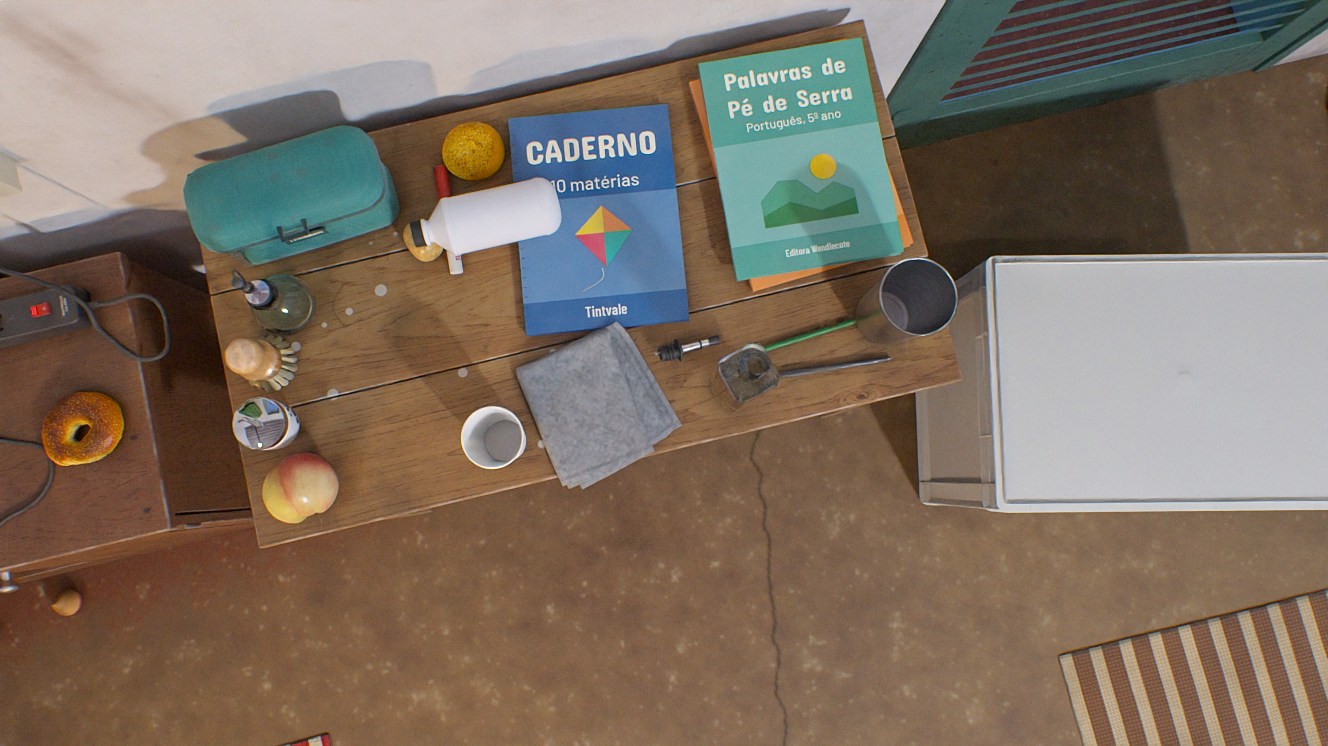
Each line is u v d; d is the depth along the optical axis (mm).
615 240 1143
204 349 1464
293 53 999
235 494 1451
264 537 1119
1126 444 1427
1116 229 1893
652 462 1845
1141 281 1453
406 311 1147
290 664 1806
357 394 1137
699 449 1848
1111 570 1823
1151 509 1416
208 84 1020
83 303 1210
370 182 1040
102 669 1805
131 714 1797
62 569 1637
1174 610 1815
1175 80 1869
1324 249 1888
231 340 1144
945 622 1813
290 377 1131
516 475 1126
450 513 1836
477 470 1127
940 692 1799
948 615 1814
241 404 1061
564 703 1798
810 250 1123
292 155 1034
